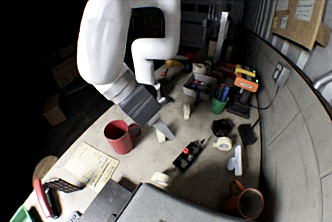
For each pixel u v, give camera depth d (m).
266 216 0.191
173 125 0.495
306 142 0.176
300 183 0.144
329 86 0.145
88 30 0.127
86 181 0.316
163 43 0.369
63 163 0.350
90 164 0.360
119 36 0.150
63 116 1.620
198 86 0.694
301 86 0.241
